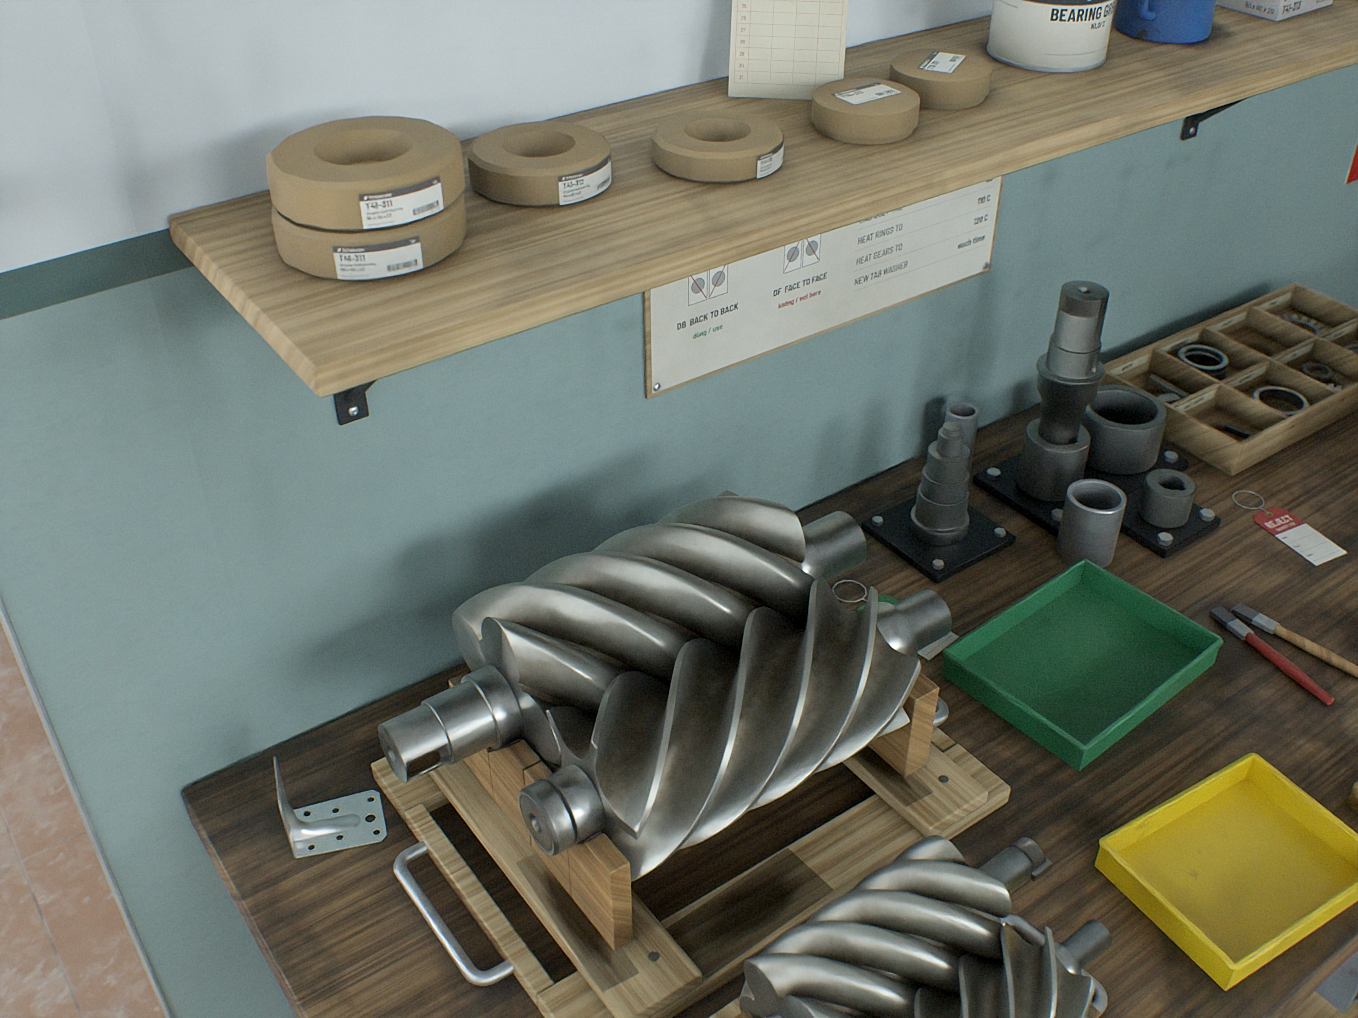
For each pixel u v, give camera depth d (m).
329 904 0.976
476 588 1.160
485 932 0.950
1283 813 1.037
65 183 0.791
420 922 0.963
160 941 1.141
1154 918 0.957
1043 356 1.316
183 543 0.963
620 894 0.875
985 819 1.040
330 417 0.986
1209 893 0.976
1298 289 1.697
